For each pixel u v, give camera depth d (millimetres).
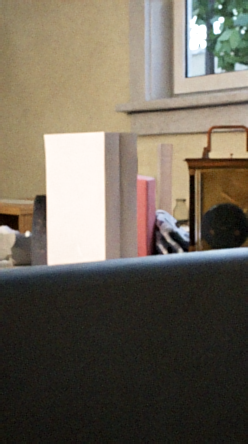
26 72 2720
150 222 1202
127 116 2256
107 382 559
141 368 574
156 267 579
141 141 2208
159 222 1230
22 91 2749
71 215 1036
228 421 622
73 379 544
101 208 983
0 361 513
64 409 541
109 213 982
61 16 2519
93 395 553
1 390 515
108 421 561
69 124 2510
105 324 555
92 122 2403
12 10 2781
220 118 1923
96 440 557
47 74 2606
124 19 2246
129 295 565
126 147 990
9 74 2820
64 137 1040
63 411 541
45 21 2601
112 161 980
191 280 594
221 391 616
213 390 612
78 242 1026
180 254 604
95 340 552
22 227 2065
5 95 2852
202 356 604
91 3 2378
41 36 2626
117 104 2199
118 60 2279
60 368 538
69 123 2509
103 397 558
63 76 2526
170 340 587
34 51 2669
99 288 551
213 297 607
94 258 1000
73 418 545
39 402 531
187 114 2021
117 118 2296
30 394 527
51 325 532
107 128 2339
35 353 527
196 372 602
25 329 522
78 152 1017
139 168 2221
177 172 2086
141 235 1181
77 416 547
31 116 2705
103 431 559
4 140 2874
